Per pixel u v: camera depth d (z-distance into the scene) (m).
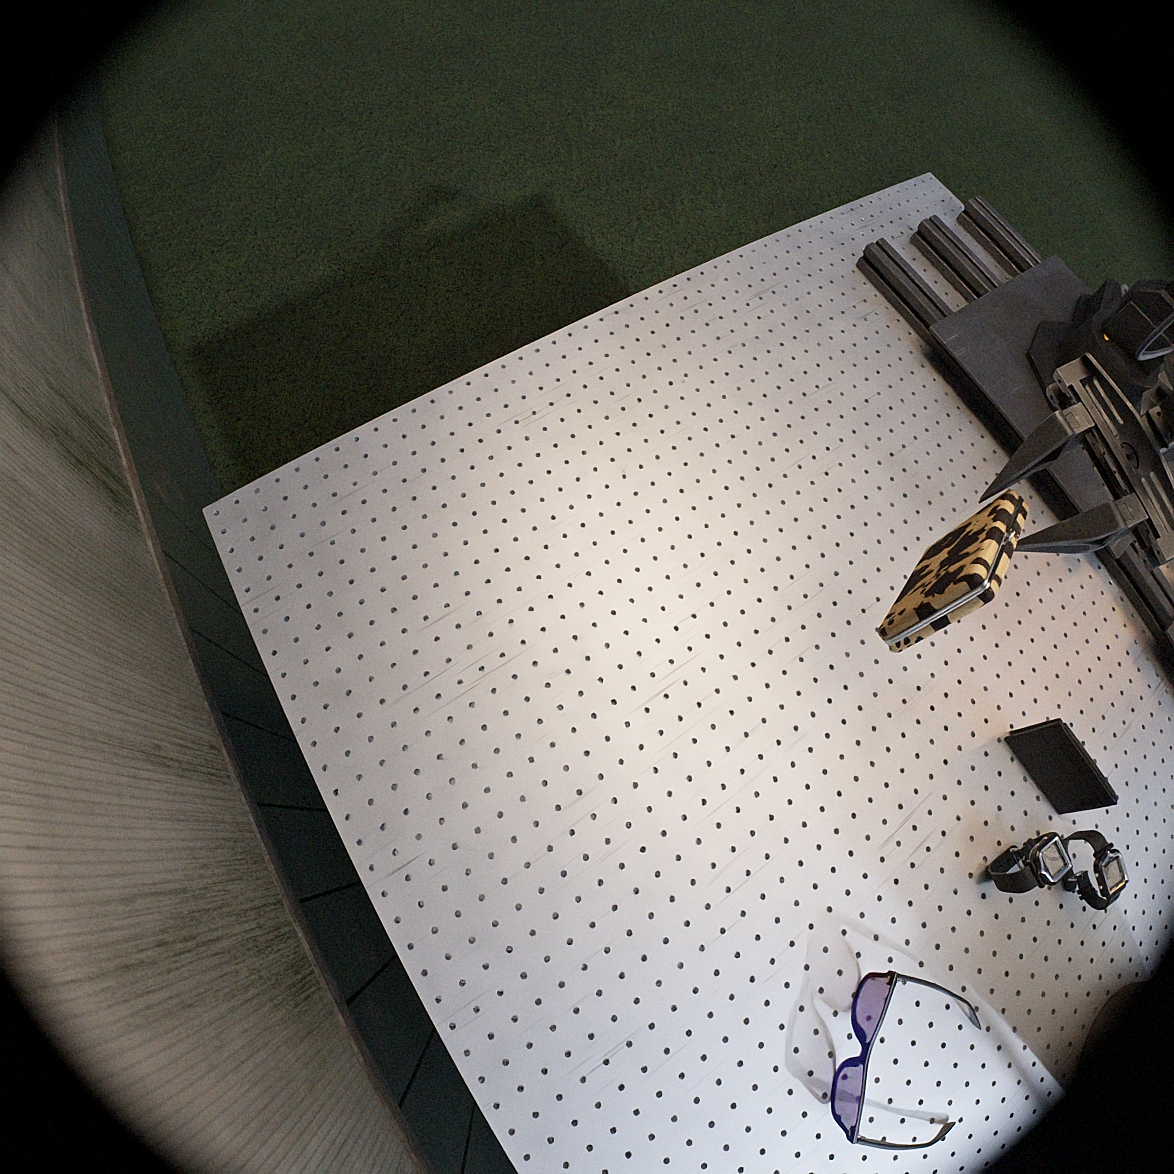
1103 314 0.727
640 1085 0.500
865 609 0.680
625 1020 0.518
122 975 0.369
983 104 2.665
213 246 1.873
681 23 2.597
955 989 0.544
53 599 0.524
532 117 2.223
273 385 1.698
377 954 0.945
